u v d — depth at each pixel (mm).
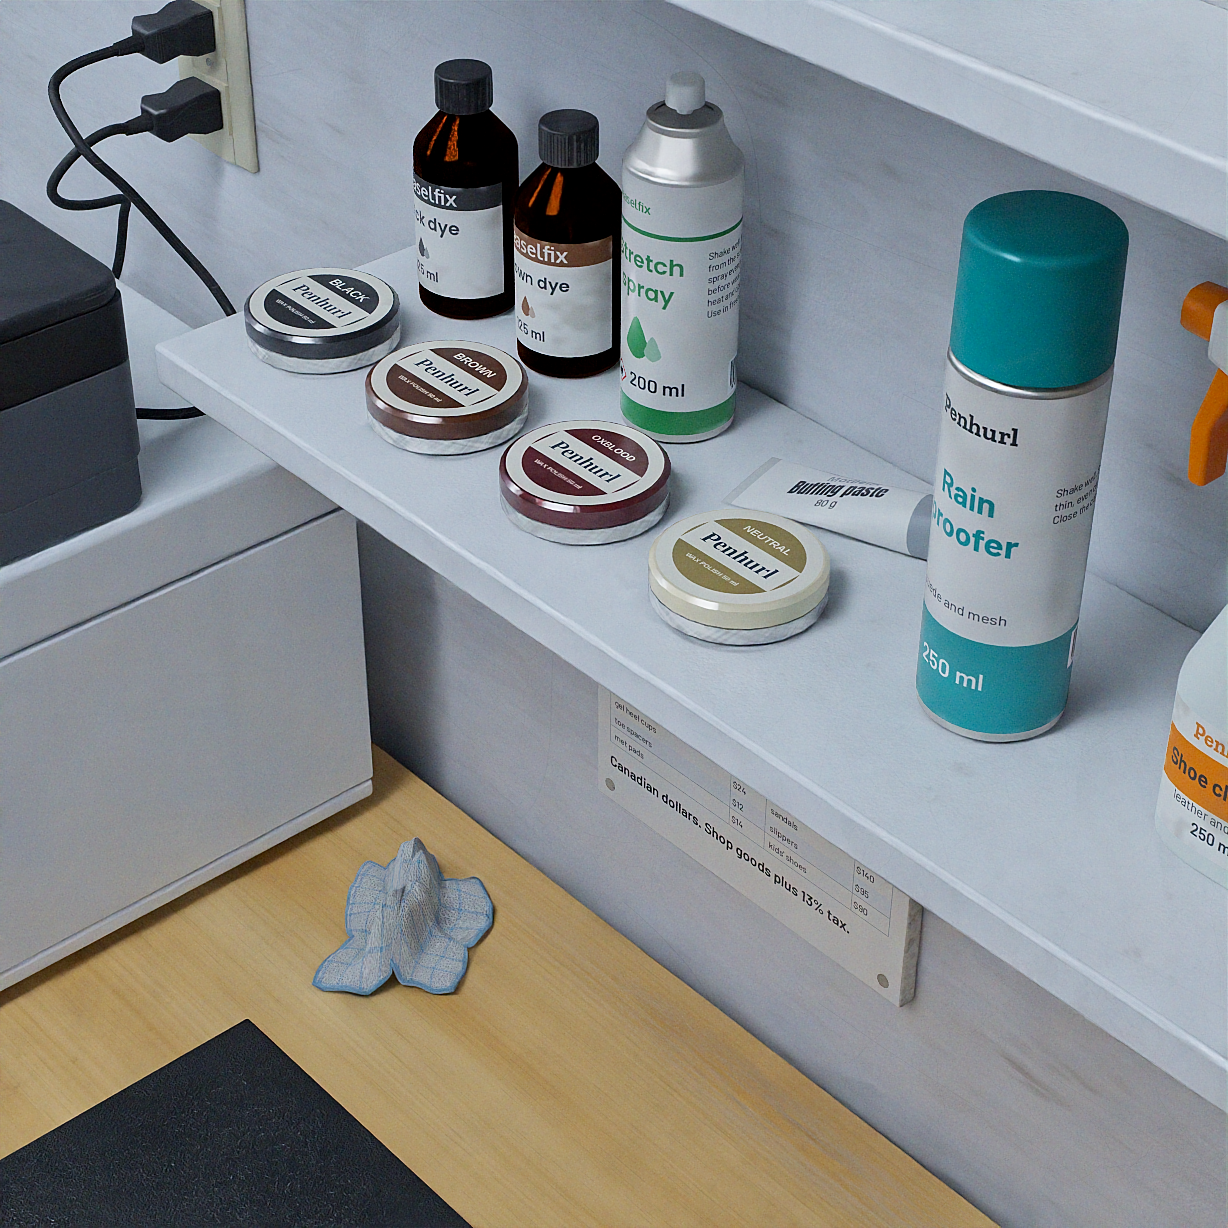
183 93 1401
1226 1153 1116
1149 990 832
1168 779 876
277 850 1461
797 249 1097
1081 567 906
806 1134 1283
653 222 1050
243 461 1305
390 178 1321
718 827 1304
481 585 1041
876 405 1098
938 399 1066
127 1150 1266
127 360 1222
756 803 1269
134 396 1358
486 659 1443
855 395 1106
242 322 1201
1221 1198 1131
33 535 1226
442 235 1177
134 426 1242
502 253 1188
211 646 1336
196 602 1314
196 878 1410
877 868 907
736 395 1148
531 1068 1320
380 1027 1344
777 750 935
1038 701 929
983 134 699
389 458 1101
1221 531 973
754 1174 1261
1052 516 879
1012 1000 1191
